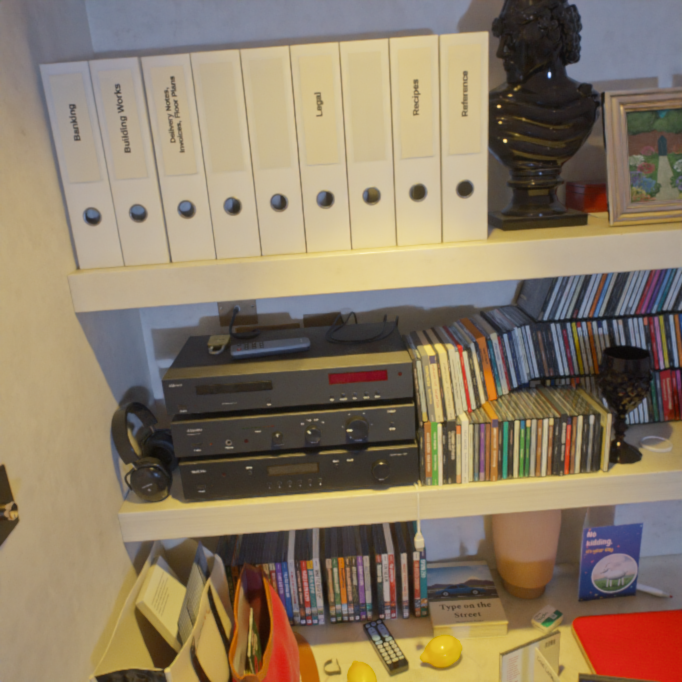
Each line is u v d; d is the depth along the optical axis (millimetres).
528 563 1455
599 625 1359
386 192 1005
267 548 1447
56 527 895
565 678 1272
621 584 1465
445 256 1003
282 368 1084
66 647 897
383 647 1359
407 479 1146
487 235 1073
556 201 1114
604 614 1391
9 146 841
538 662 1133
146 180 985
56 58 1018
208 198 1006
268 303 1364
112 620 1077
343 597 1437
